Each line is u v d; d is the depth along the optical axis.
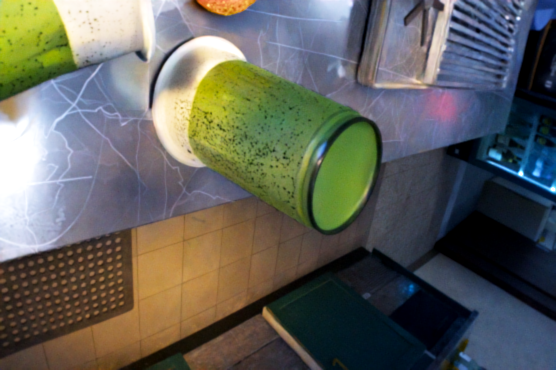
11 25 0.120
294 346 1.704
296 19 0.316
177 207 0.298
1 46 0.122
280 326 1.768
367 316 1.897
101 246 1.225
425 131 0.584
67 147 0.223
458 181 3.726
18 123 0.195
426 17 0.415
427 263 3.645
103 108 0.231
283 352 1.659
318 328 1.769
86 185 0.240
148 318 1.485
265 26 0.296
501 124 0.916
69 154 0.225
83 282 1.214
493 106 0.810
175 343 1.639
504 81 0.724
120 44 0.158
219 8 0.240
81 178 0.236
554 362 2.565
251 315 1.868
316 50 0.347
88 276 1.222
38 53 0.134
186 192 0.299
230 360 1.576
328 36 0.351
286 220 1.907
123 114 0.241
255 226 1.750
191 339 1.674
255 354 1.625
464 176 3.826
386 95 0.463
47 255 1.092
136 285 1.386
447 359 1.766
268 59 0.310
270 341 1.707
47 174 0.219
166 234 1.401
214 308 1.752
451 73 0.513
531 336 2.790
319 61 0.355
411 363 1.641
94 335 1.325
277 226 1.872
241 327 1.754
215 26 0.265
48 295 1.141
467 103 0.677
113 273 1.288
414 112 0.533
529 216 4.156
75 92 0.215
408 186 2.862
